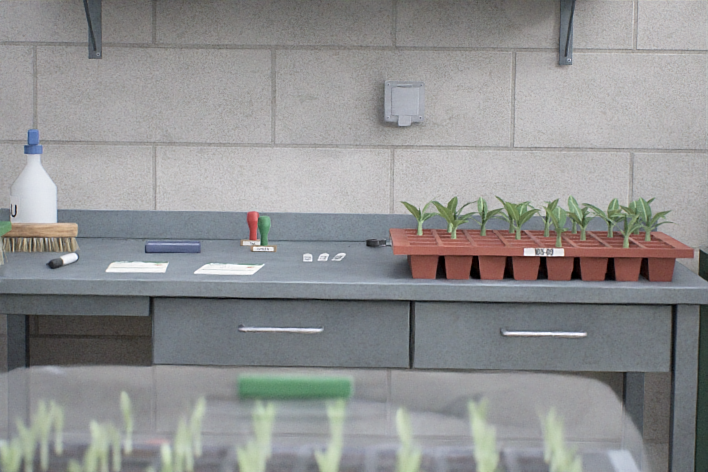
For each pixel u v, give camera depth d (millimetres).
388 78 3584
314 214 3583
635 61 3570
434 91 3585
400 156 3601
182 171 3613
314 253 3359
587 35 3566
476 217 3577
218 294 2932
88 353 3658
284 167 3608
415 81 3532
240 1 3573
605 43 3567
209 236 3592
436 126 3592
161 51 3588
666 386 3640
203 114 3600
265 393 1315
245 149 3606
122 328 3651
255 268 3086
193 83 3593
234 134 3603
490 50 3573
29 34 3590
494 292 2922
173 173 3614
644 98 3577
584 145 3590
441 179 3604
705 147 3585
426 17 3569
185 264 3151
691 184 3594
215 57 3587
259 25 3578
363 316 2962
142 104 3600
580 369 2964
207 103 3597
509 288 2920
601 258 2980
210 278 2954
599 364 2962
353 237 3586
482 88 3582
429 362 2968
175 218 3590
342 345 2968
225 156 3608
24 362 3577
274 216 3585
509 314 2956
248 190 3615
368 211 3614
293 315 2964
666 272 2987
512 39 3570
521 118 3587
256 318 2966
